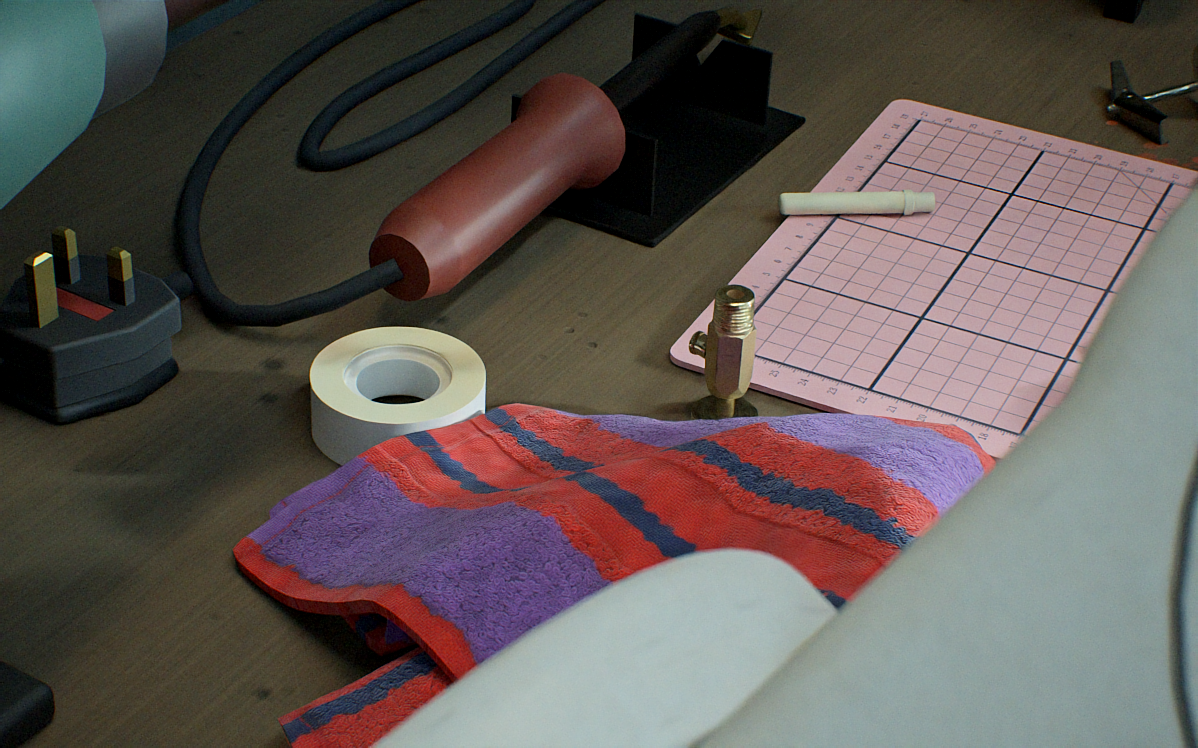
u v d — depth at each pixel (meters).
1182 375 0.130
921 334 0.733
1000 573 0.130
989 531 0.131
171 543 0.627
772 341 0.725
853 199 0.794
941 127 0.862
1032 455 0.133
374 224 0.785
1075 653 0.128
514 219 0.733
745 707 0.135
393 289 0.713
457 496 0.622
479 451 0.646
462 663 0.542
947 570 0.131
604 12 0.947
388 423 0.648
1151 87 0.908
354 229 0.781
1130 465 0.129
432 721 0.157
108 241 0.767
